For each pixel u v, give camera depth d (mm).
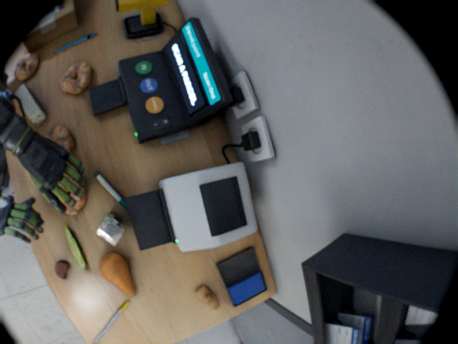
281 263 572
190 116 472
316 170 351
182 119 494
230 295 589
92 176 469
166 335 532
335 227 350
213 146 568
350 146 269
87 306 460
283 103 359
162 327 529
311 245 429
